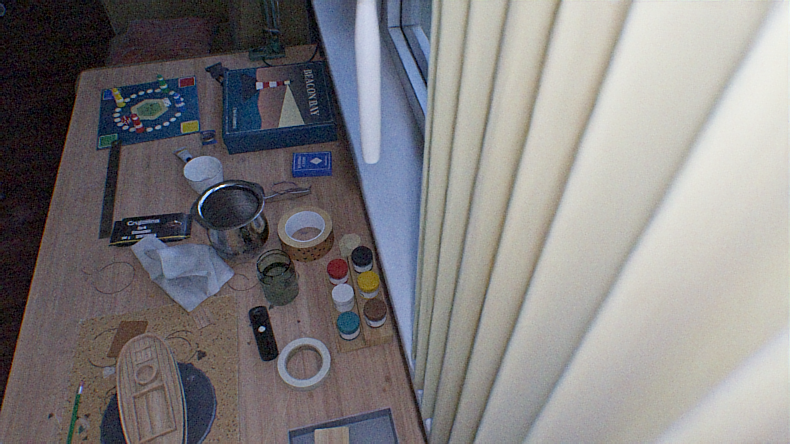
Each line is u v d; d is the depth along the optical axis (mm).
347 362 946
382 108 1044
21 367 935
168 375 861
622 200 167
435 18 315
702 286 140
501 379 271
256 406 894
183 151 1275
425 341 544
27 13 3135
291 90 1355
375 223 855
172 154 1287
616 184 160
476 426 433
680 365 176
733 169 107
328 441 806
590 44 164
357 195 1205
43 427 869
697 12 118
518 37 205
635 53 127
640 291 142
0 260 1993
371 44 314
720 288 142
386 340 959
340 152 1296
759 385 107
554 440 232
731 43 126
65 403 892
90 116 1376
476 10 236
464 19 273
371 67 326
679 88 135
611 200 166
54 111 2557
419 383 629
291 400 901
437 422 536
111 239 1110
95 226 1141
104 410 861
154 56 1967
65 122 2505
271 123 1271
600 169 155
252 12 1797
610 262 194
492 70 259
